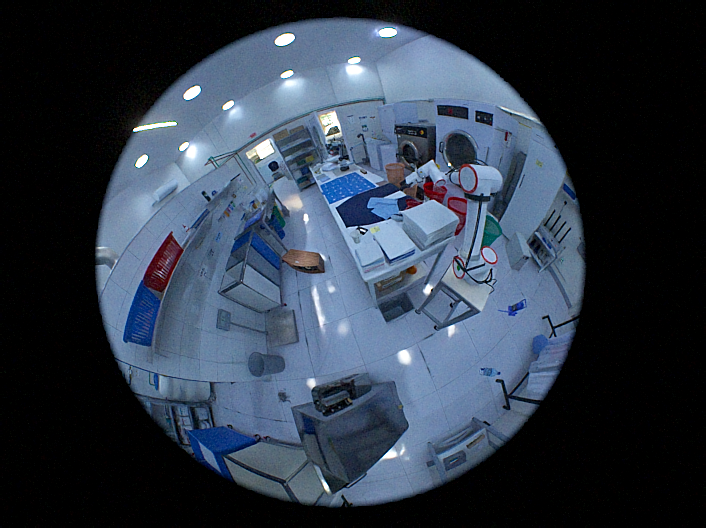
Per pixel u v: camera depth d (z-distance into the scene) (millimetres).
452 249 1586
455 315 1153
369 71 1511
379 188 1373
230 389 1216
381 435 422
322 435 367
